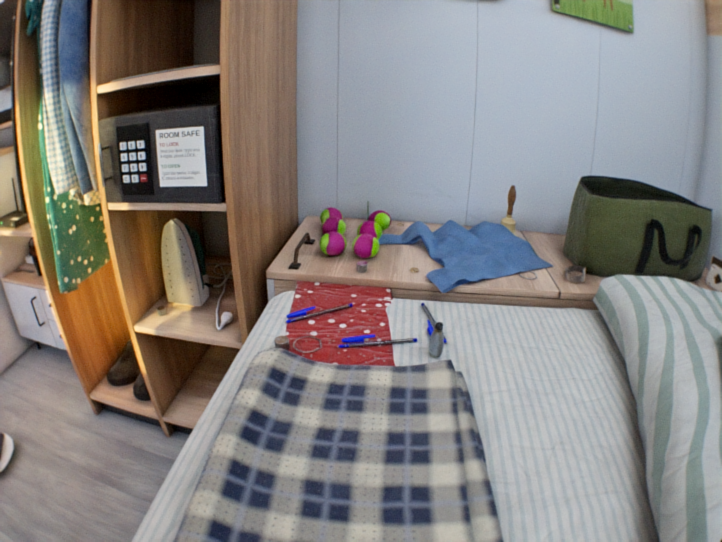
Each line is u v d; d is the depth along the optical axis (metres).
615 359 0.644
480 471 0.438
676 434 0.349
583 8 0.893
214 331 0.987
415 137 1.172
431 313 0.814
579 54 0.976
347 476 0.437
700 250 0.830
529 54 1.010
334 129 1.195
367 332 0.752
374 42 1.070
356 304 0.843
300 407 0.545
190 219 1.283
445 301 0.907
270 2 0.830
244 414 0.498
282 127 1.064
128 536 0.795
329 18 1.054
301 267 0.959
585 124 1.064
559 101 1.052
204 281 1.156
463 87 1.088
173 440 1.158
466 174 1.194
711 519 0.218
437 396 0.563
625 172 1.096
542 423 0.521
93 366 1.200
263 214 0.983
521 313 0.810
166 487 0.422
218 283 1.223
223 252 1.410
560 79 1.023
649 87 0.962
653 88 0.959
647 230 0.830
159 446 1.125
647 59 0.924
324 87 1.145
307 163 1.250
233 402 0.527
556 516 0.371
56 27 0.667
